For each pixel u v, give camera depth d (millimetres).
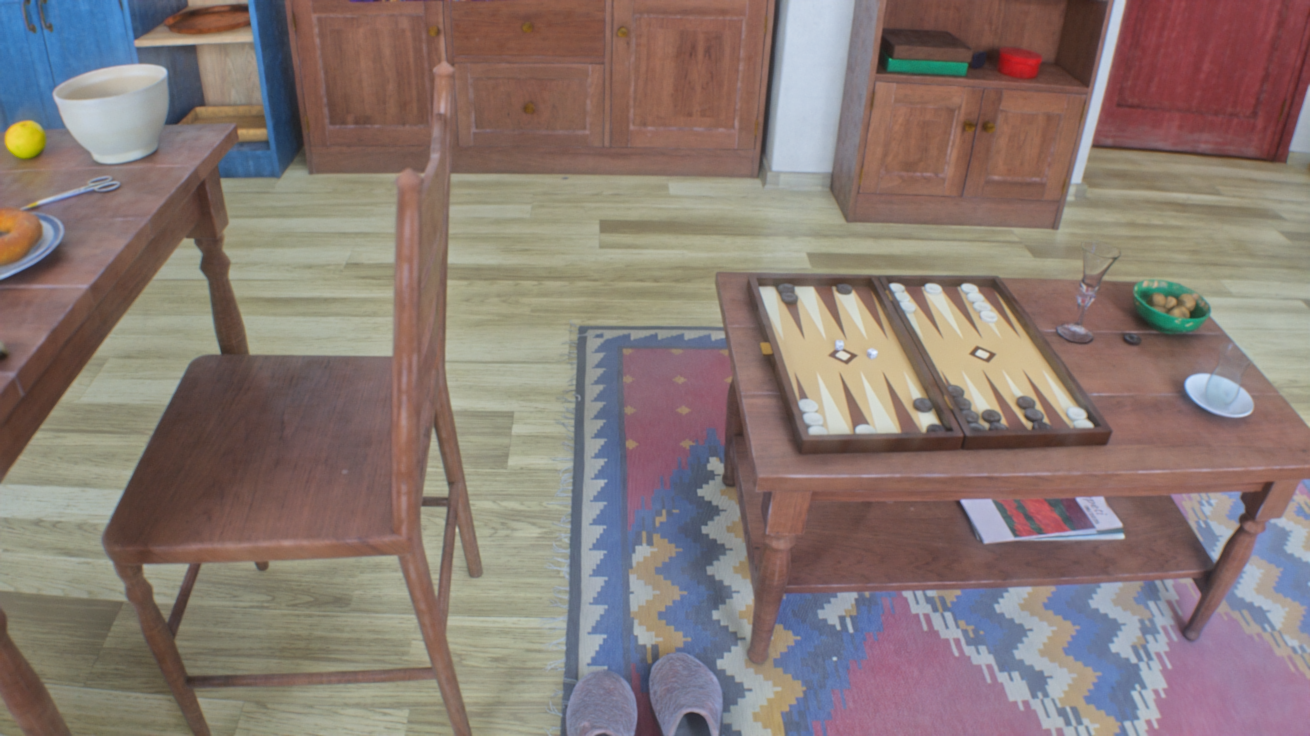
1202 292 2583
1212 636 1515
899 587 1458
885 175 2787
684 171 3134
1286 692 1399
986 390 1362
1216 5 3227
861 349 1448
